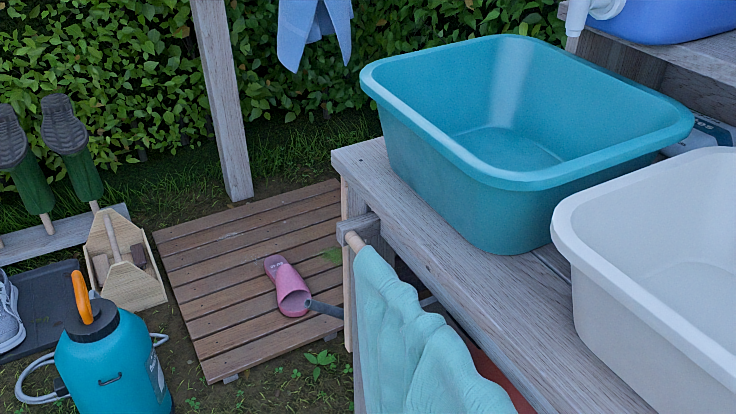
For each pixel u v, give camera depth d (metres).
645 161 0.673
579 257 0.487
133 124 2.364
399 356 0.760
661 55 0.719
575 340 0.578
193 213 2.156
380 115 0.783
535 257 0.679
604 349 0.541
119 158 2.477
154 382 1.336
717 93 0.933
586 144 0.807
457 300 0.654
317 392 1.519
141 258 1.884
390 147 0.798
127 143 2.282
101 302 1.256
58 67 1.957
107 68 2.045
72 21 2.055
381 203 0.769
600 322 0.527
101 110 2.129
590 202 0.553
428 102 0.863
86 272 1.899
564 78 0.822
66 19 2.042
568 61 0.812
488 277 0.652
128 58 2.223
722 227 0.649
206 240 1.966
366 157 0.863
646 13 0.669
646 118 0.722
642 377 0.507
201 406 1.488
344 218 0.981
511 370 0.648
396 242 0.828
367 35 2.498
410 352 0.714
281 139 2.607
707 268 0.659
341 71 2.549
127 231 1.918
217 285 1.789
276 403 1.493
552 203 0.631
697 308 0.609
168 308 1.766
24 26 1.968
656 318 0.432
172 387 1.536
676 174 0.602
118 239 1.918
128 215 2.020
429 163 0.704
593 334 0.547
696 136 0.812
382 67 0.799
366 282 0.780
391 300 0.727
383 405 0.846
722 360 0.399
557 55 0.827
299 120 2.754
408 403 0.708
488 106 0.920
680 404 0.476
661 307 0.439
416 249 0.711
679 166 0.599
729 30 0.726
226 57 1.888
